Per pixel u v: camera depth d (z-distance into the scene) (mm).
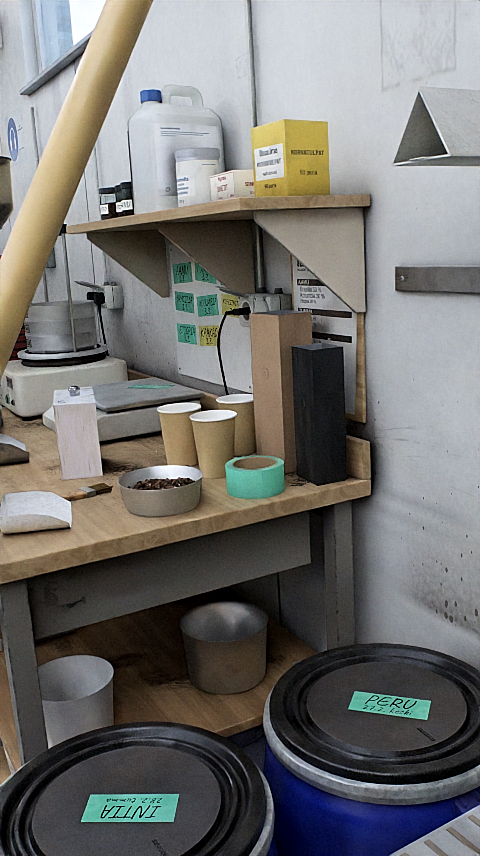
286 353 1455
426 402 1310
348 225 1356
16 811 995
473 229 1157
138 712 1475
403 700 1181
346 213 1349
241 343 1818
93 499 1415
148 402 1829
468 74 1117
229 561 1398
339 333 1477
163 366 2280
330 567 1485
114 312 2572
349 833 1037
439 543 1337
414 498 1377
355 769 1026
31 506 1303
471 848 703
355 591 1587
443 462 1297
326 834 1055
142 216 1572
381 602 1514
